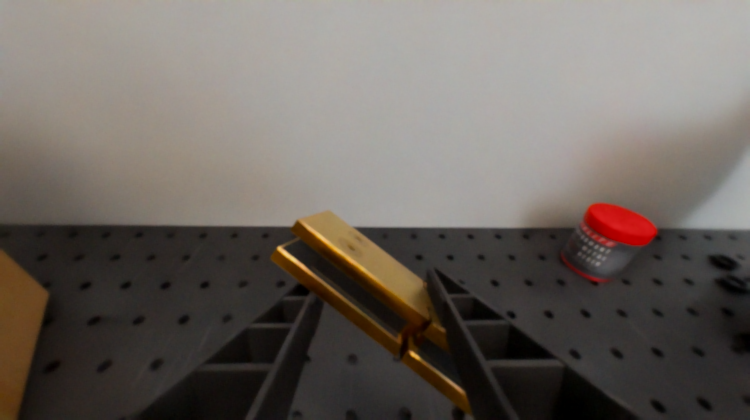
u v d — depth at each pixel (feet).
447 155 1.283
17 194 1.308
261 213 1.439
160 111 1.108
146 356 0.896
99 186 1.301
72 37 0.947
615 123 1.224
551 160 1.323
